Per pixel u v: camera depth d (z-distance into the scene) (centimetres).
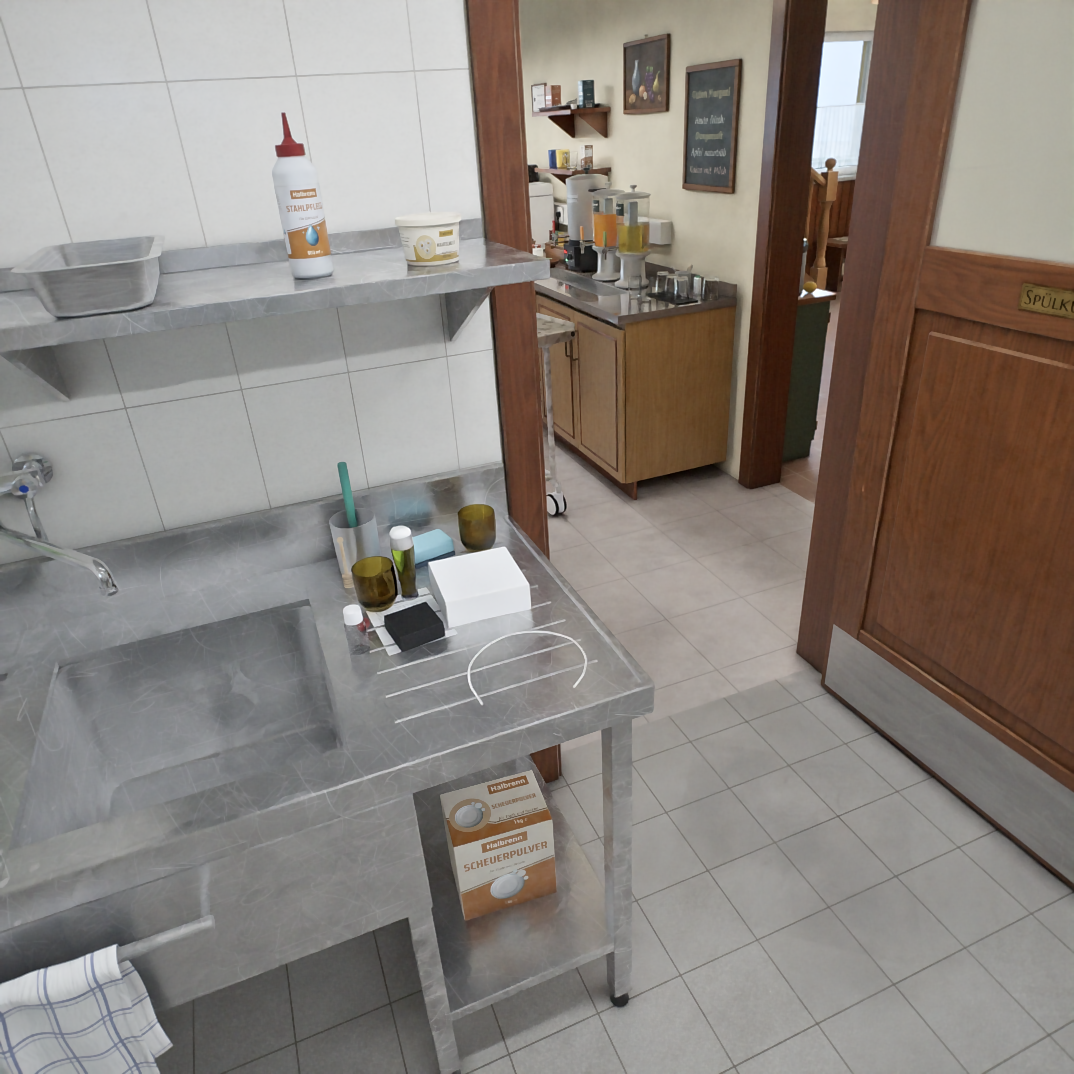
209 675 148.4
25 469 131.6
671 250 398.2
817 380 390.9
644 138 398.2
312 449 154.3
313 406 150.8
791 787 212.5
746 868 190.8
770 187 315.5
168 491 147.2
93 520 144.3
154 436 142.2
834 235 771.7
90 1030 97.2
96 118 119.6
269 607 147.6
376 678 126.6
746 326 354.4
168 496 147.6
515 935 154.5
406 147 137.7
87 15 114.2
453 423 163.3
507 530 169.7
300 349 145.4
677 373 354.2
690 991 165.0
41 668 134.5
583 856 170.0
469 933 155.5
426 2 129.6
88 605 148.1
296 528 157.3
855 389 210.8
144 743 149.0
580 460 422.9
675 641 273.9
